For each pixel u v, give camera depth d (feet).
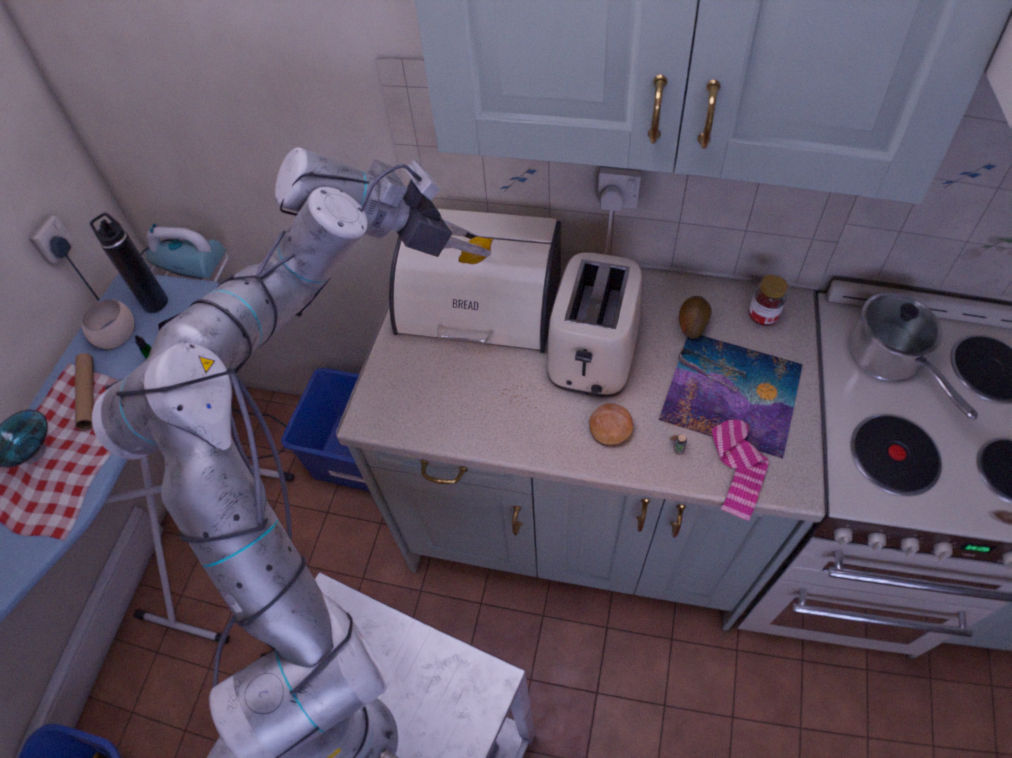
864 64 2.859
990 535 4.067
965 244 4.609
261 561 2.516
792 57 2.924
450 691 3.810
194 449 2.448
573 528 5.537
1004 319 4.916
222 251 6.219
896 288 5.143
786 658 6.486
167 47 4.752
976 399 4.650
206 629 7.017
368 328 7.172
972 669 6.229
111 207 6.281
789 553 5.141
